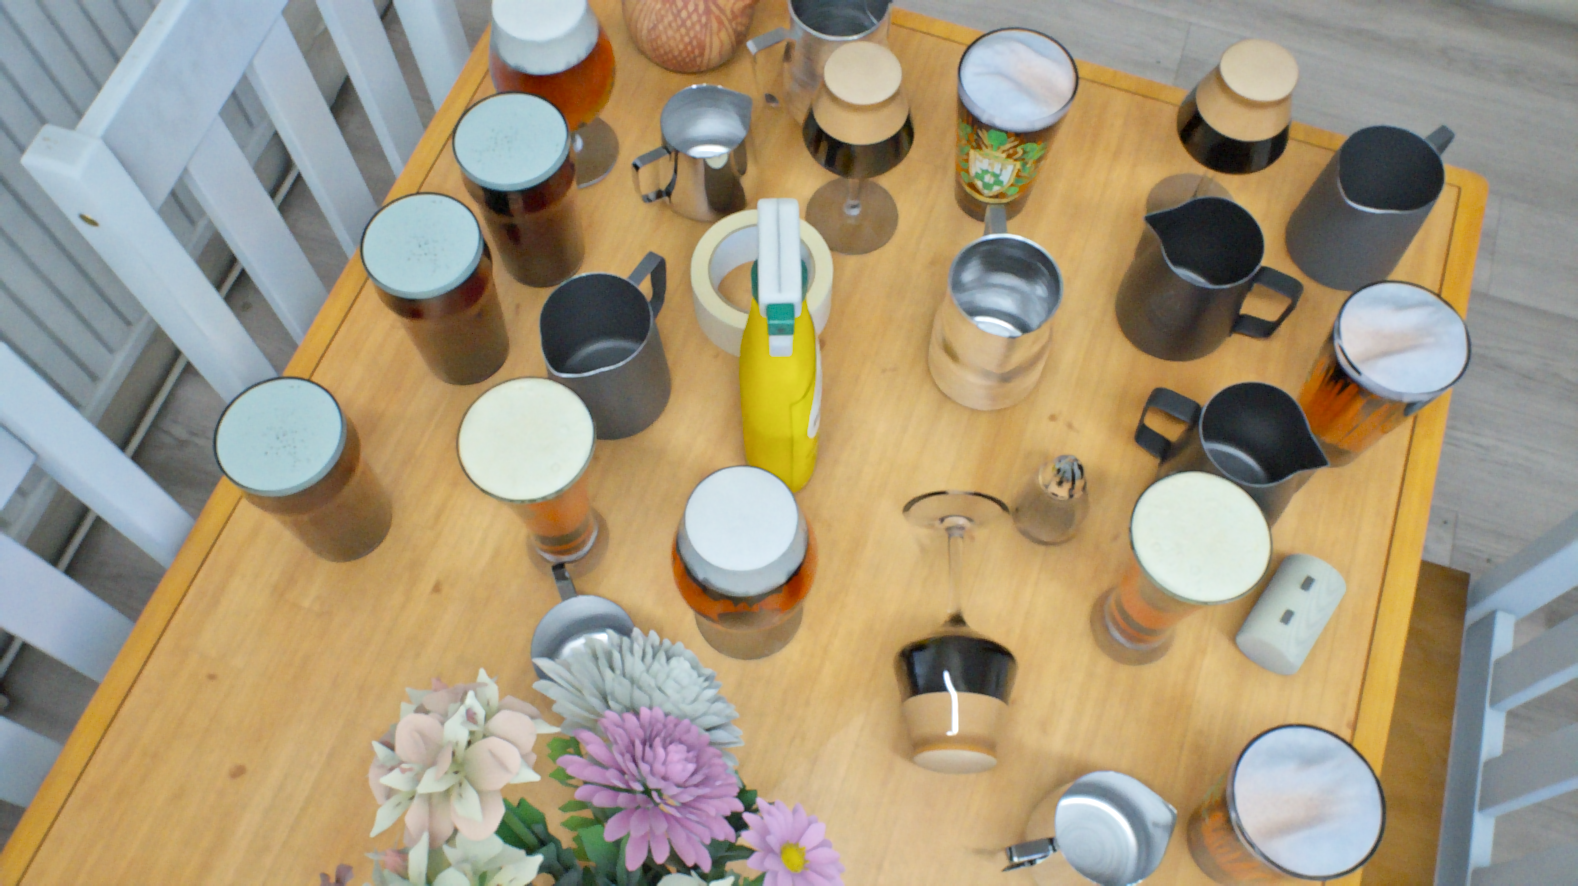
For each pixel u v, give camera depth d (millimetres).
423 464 1031
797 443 936
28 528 1566
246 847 915
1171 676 966
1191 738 948
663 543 1006
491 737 553
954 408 1053
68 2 1388
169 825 920
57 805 928
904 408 1052
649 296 1093
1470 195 1141
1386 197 1101
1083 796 929
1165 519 812
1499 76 2131
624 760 585
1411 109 2103
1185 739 947
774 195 1133
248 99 1737
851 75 956
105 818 922
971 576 996
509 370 1065
